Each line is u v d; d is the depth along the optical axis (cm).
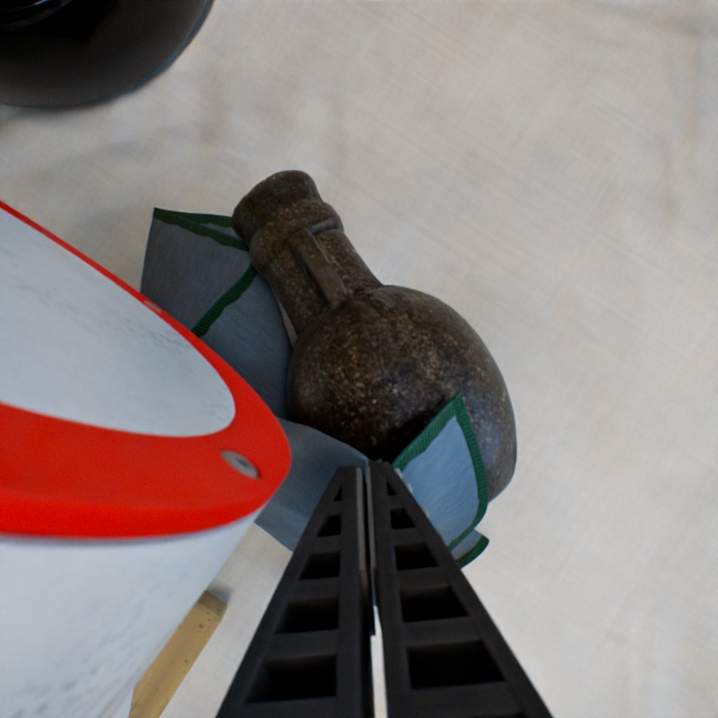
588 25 23.7
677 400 23.3
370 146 23.5
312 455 13.2
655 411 23.3
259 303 21.0
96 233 23.4
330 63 23.6
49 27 18.0
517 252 23.5
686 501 23.2
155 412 5.5
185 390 7.1
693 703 23.1
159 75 23.6
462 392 15.4
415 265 23.4
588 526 23.2
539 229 23.5
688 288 23.5
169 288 22.3
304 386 16.4
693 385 23.4
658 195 23.5
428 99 23.6
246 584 23.1
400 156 23.5
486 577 23.1
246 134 23.5
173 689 21.5
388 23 23.7
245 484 5.3
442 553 8.1
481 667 6.9
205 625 21.6
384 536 8.6
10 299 5.8
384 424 15.0
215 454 5.5
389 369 15.1
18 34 17.9
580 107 23.6
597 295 23.4
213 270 22.8
